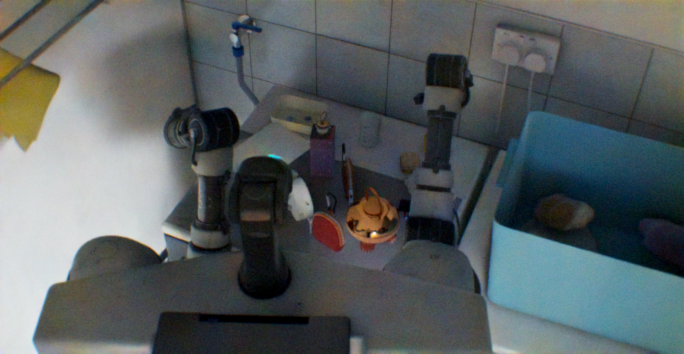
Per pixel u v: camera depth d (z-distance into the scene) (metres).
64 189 1.868
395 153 1.894
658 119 1.732
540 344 1.500
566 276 1.418
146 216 2.286
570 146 1.643
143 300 0.965
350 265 1.009
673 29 1.582
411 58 1.920
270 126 1.924
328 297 0.972
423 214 1.506
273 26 2.039
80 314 0.948
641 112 1.740
